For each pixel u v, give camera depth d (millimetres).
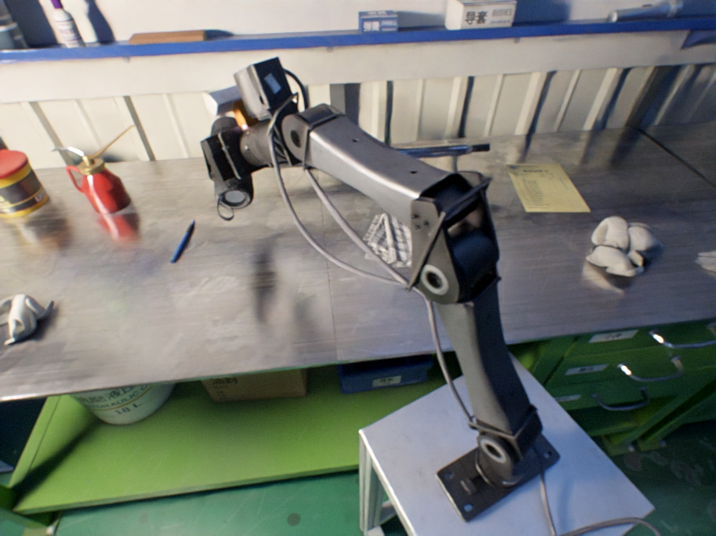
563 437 636
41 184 937
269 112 519
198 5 838
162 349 653
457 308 433
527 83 1102
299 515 1193
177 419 1217
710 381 998
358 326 683
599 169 1031
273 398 1264
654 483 1246
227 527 1173
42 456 1143
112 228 876
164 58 901
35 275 776
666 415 1146
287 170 1039
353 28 906
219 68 930
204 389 1287
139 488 1082
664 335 778
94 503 1085
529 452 558
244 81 520
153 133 1071
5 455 1198
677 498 1216
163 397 1240
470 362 467
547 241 834
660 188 968
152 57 896
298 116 488
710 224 869
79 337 671
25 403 1296
